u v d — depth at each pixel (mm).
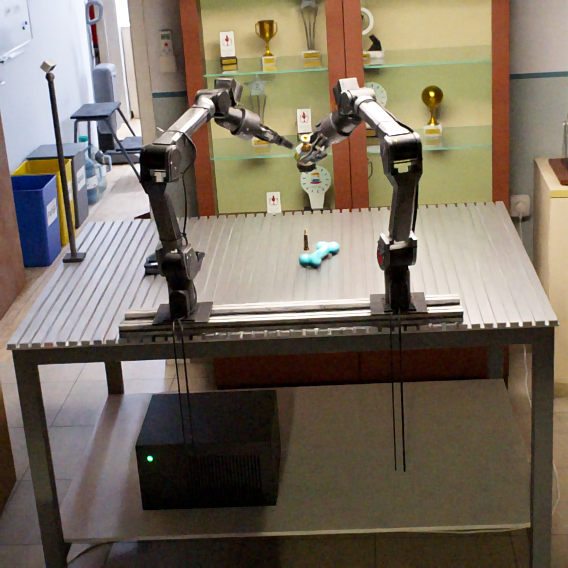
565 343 4250
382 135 2798
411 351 4380
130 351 2965
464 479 3380
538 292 3052
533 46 4335
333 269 3324
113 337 2956
